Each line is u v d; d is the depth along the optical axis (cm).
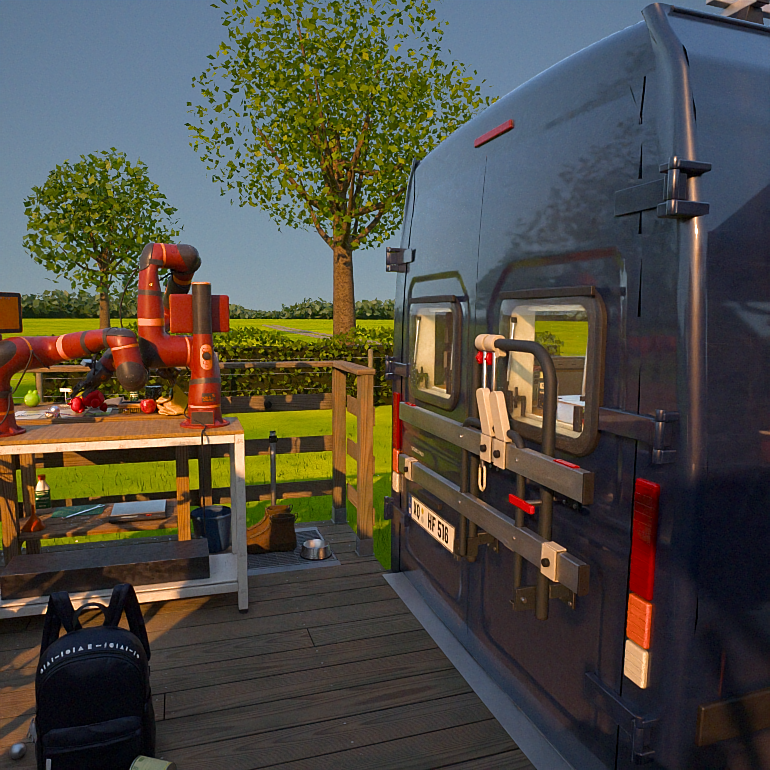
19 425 277.0
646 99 144.0
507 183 202.9
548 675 186.4
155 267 254.8
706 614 136.9
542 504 168.3
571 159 170.5
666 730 141.1
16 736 186.4
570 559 148.2
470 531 211.6
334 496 384.9
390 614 267.8
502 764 177.3
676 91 134.6
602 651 161.8
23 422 277.4
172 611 268.5
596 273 161.1
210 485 359.5
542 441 167.1
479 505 191.7
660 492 140.4
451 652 237.1
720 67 136.4
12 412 245.7
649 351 142.4
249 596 283.9
